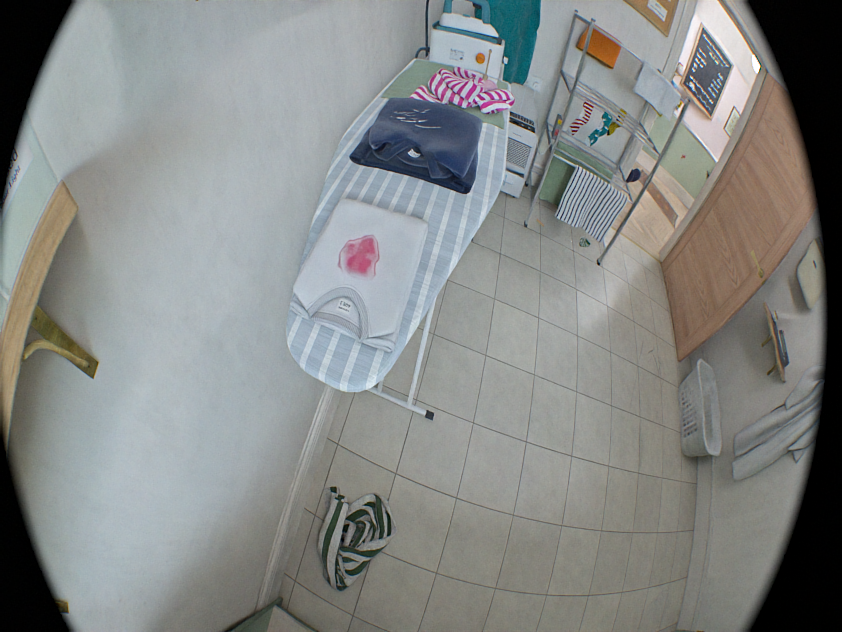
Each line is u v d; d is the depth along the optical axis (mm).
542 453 1117
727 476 613
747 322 672
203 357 386
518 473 1083
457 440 1151
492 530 980
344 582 814
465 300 1452
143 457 243
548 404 1217
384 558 929
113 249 168
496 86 715
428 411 1175
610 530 914
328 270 384
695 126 1569
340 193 475
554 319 1422
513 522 990
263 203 465
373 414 1190
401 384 1253
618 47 823
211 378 415
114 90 97
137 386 235
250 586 605
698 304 1128
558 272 1568
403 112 516
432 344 1341
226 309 430
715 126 1283
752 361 584
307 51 417
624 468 1045
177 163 242
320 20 405
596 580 810
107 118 103
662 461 1023
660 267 1700
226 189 357
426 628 793
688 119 1602
